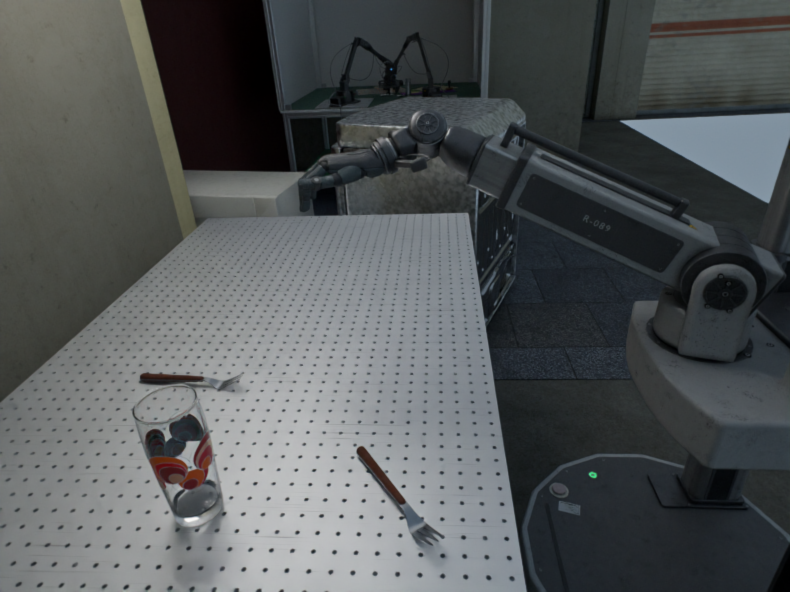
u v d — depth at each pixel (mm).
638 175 4580
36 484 741
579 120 4957
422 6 4422
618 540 1210
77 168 1299
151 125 1647
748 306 767
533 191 841
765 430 717
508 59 4735
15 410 888
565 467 1407
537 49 4686
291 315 1127
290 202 2077
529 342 2374
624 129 6246
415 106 2349
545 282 2883
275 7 3615
